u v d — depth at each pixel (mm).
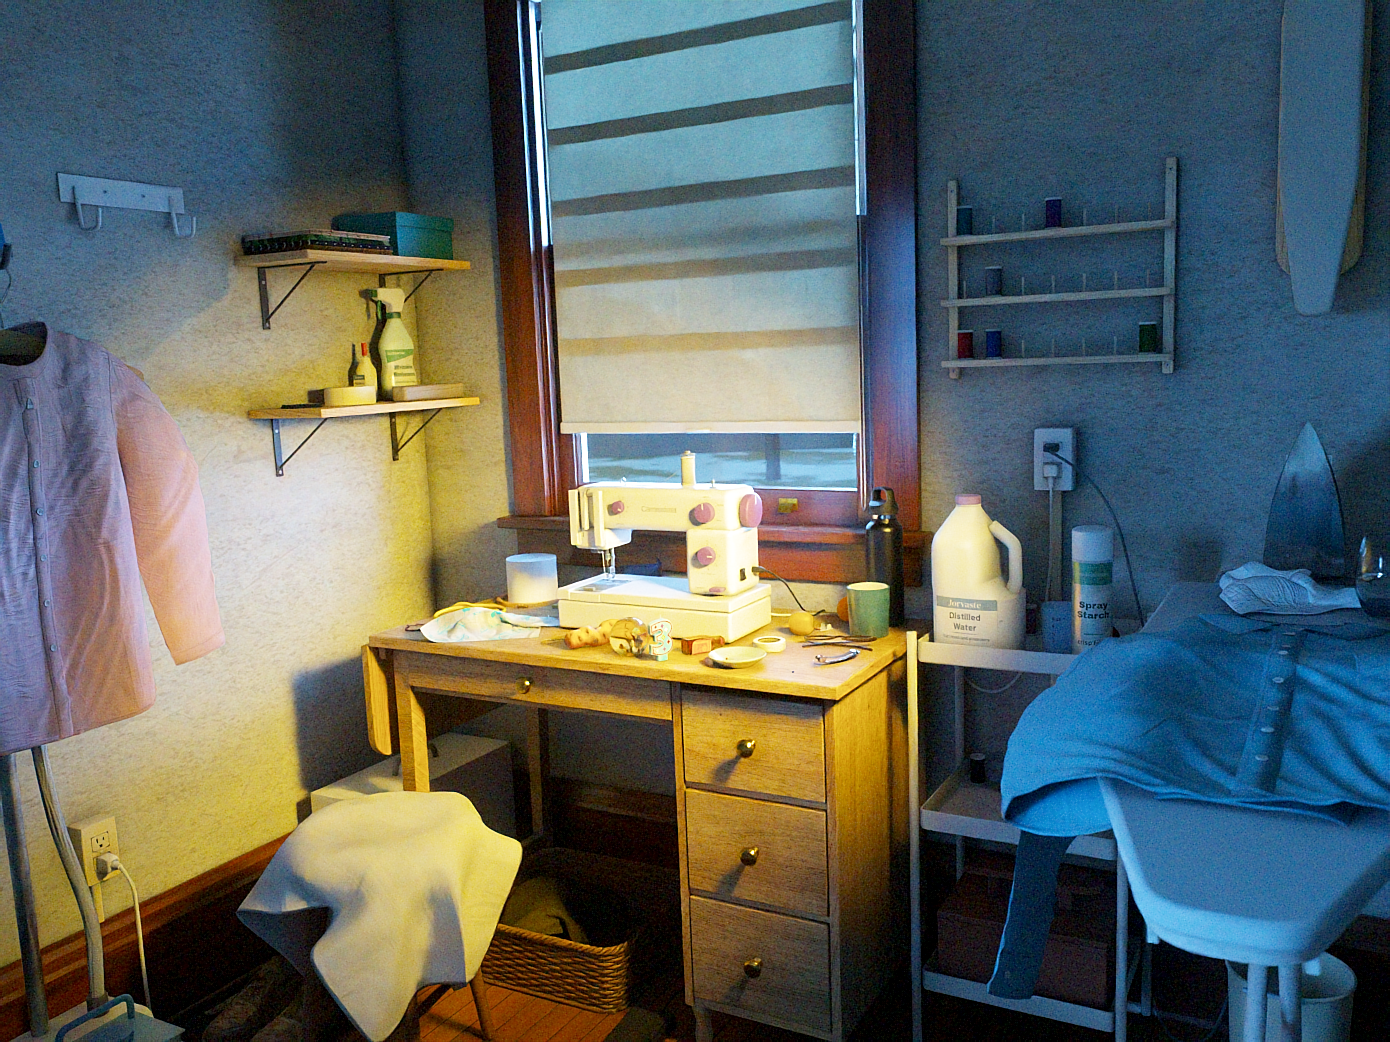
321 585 2716
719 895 2137
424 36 2818
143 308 2295
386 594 2900
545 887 2604
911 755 2111
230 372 2477
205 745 2455
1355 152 1827
